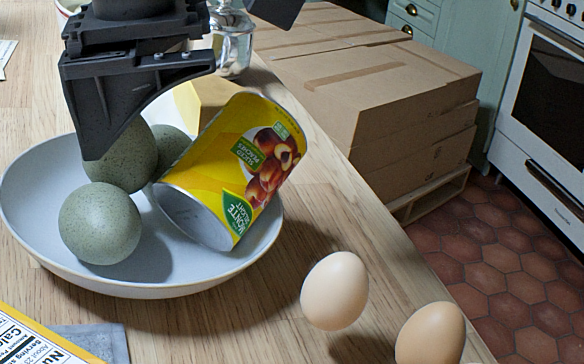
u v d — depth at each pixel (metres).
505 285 1.465
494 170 2.104
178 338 0.380
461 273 1.537
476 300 1.421
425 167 1.735
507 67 1.848
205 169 0.412
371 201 0.531
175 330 0.387
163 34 0.381
